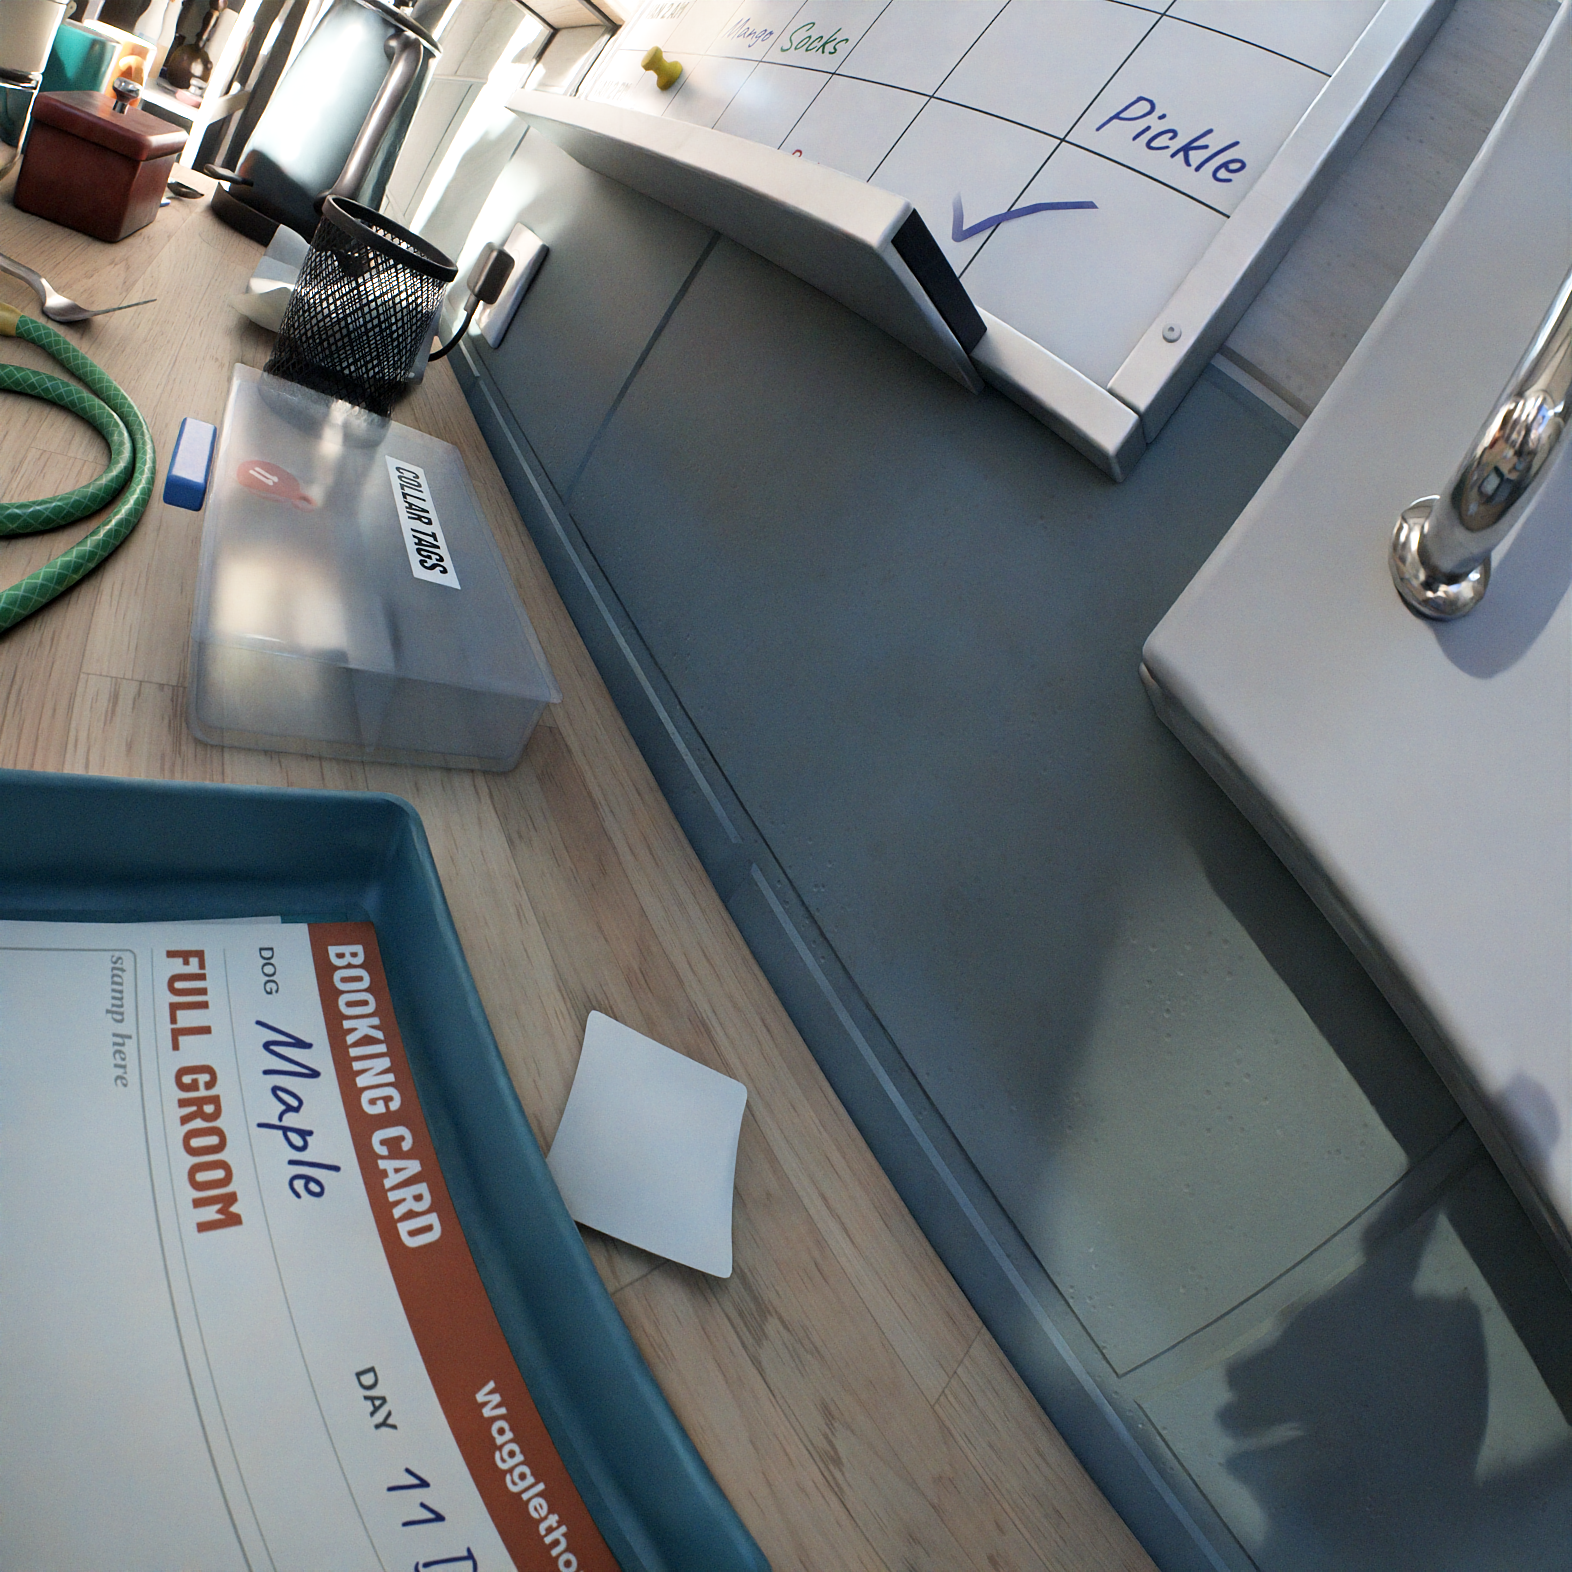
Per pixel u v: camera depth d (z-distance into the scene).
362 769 0.174
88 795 0.079
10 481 0.115
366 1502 0.060
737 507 0.277
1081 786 0.188
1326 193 0.139
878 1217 0.190
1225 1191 0.151
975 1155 0.197
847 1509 0.112
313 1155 0.093
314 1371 0.069
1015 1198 0.187
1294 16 0.128
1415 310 0.078
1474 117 0.105
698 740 0.283
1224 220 0.150
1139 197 0.166
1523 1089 0.064
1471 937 0.073
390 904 0.141
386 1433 0.069
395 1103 0.112
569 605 0.347
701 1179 0.152
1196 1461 0.139
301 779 0.155
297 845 0.122
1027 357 0.184
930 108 0.214
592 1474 0.087
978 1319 0.181
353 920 0.136
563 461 0.366
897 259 0.155
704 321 0.302
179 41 0.885
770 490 0.267
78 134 0.170
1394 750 0.083
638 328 0.335
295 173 0.374
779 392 0.268
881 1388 0.143
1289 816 0.094
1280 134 0.137
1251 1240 0.144
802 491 0.257
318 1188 0.090
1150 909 0.173
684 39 0.328
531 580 0.330
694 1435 0.109
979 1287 0.190
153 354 0.206
